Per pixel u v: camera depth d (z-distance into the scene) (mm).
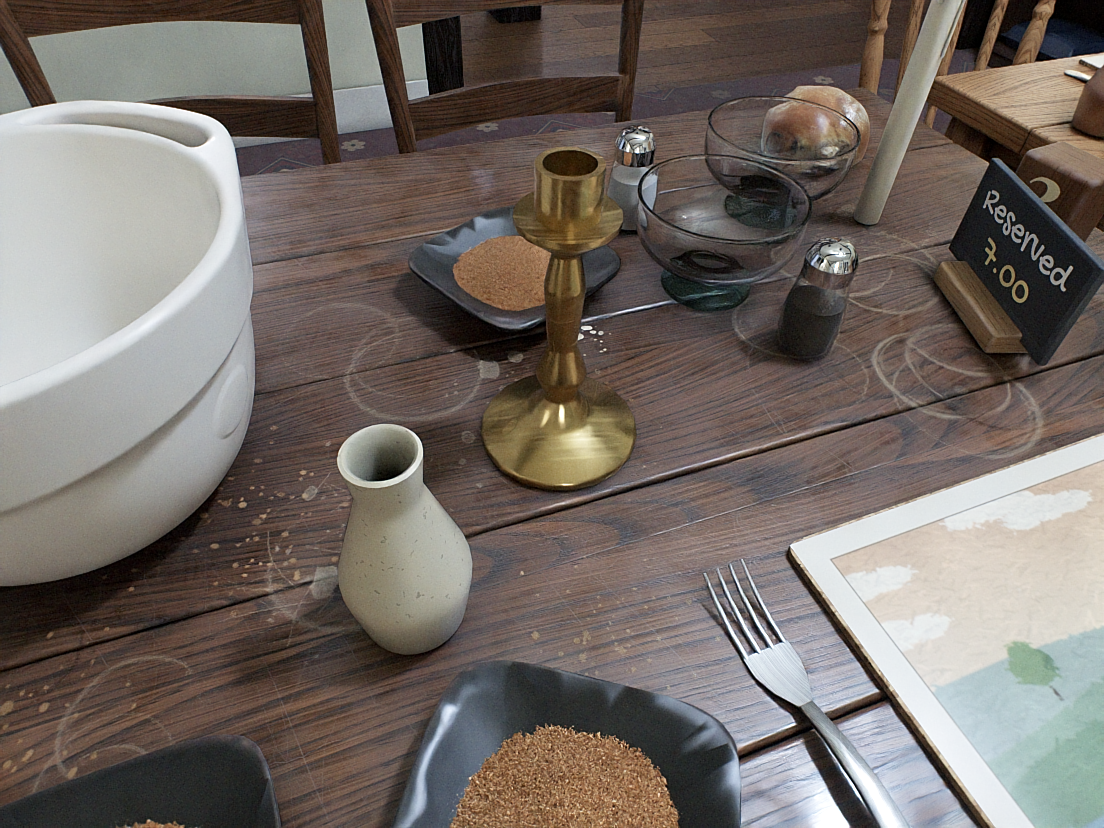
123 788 275
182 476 329
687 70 2806
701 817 275
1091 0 2778
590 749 293
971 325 512
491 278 504
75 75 2006
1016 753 309
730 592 367
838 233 609
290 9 893
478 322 516
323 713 320
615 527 393
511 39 3007
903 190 663
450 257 537
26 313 422
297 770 303
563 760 286
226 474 414
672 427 447
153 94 2103
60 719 316
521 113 1039
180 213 389
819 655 344
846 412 459
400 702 324
